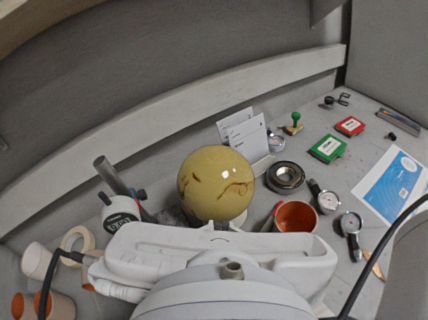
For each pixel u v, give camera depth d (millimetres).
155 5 322
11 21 92
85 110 370
